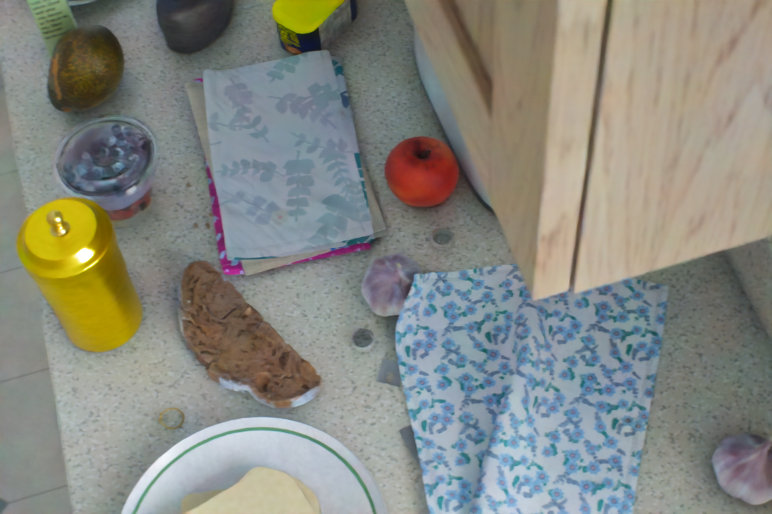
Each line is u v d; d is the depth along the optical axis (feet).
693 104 1.515
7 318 7.179
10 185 7.721
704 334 3.481
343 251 3.690
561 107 1.445
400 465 3.314
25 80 4.162
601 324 3.513
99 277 3.274
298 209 3.753
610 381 3.412
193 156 3.940
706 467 3.261
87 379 3.514
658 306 3.535
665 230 1.748
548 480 3.262
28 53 4.231
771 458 3.134
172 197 3.855
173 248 3.747
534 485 3.254
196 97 3.991
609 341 3.481
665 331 3.493
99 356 3.553
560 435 3.329
